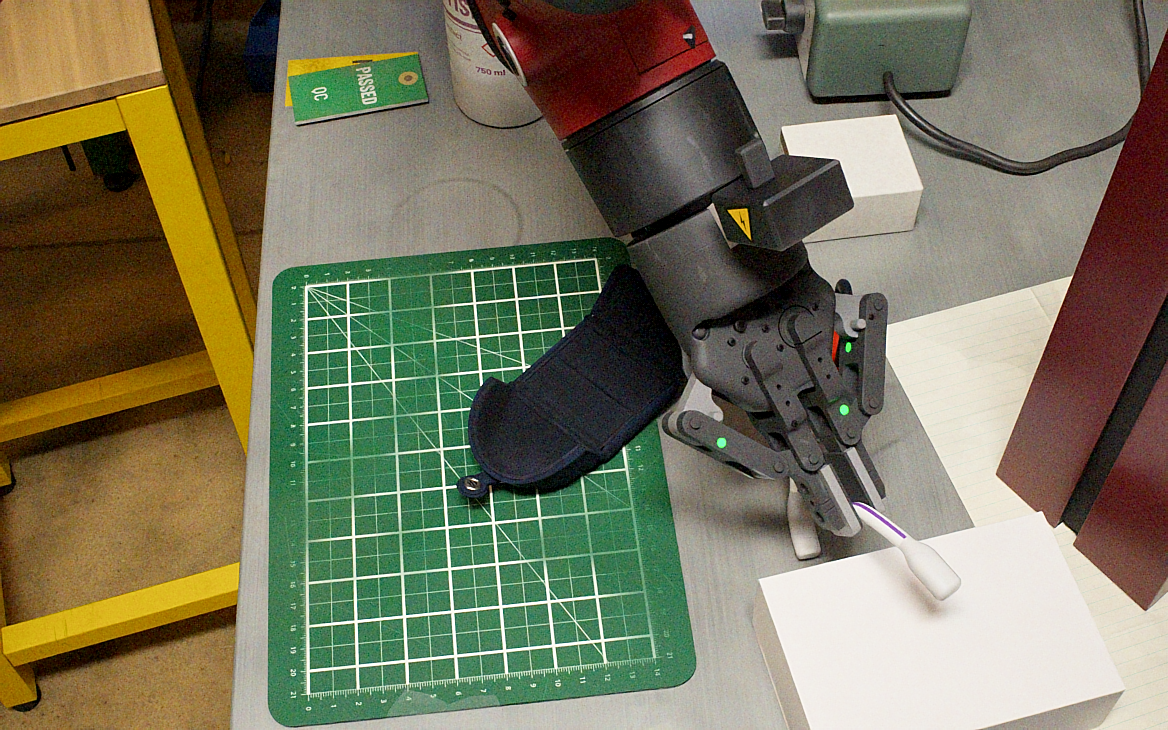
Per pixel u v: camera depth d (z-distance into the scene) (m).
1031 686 0.703
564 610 0.781
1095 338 0.697
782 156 0.650
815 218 0.618
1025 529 0.753
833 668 0.710
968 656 0.712
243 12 2.343
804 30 0.984
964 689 0.703
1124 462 0.727
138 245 2.062
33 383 1.926
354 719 0.746
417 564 0.797
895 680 0.706
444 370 0.872
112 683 1.681
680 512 0.819
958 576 0.681
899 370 0.872
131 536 1.793
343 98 0.999
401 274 0.914
